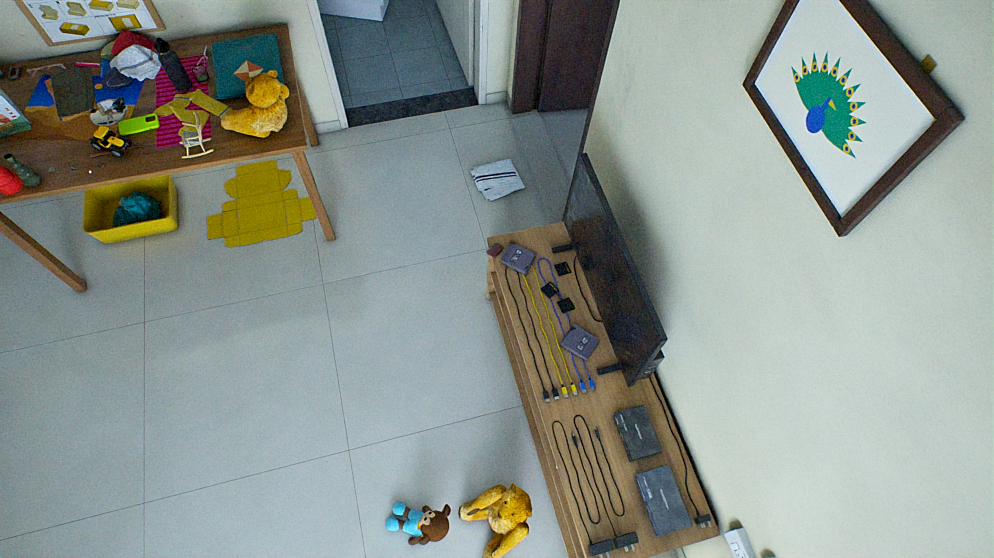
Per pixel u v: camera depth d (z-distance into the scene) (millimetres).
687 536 1955
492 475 2557
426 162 3348
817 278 1267
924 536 1133
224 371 2733
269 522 2438
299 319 2869
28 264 2958
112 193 3121
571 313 2325
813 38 1120
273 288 2942
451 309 2922
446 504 2332
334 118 3357
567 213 2384
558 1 2895
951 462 1037
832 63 1089
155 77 2566
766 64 1263
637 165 2011
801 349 1372
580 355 2226
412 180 3286
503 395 2726
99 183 2302
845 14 1038
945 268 966
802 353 1371
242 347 2791
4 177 2204
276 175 3265
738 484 1807
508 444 2622
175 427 2606
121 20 2550
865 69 1022
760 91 1300
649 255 2074
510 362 2721
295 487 2506
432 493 2514
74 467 2513
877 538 1261
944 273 970
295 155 2490
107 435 2580
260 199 3187
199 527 2420
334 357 2785
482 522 2467
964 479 1019
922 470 1103
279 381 2720
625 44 1902
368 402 2689
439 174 3312
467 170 3332
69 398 2650
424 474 2549
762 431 1610
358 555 2392
